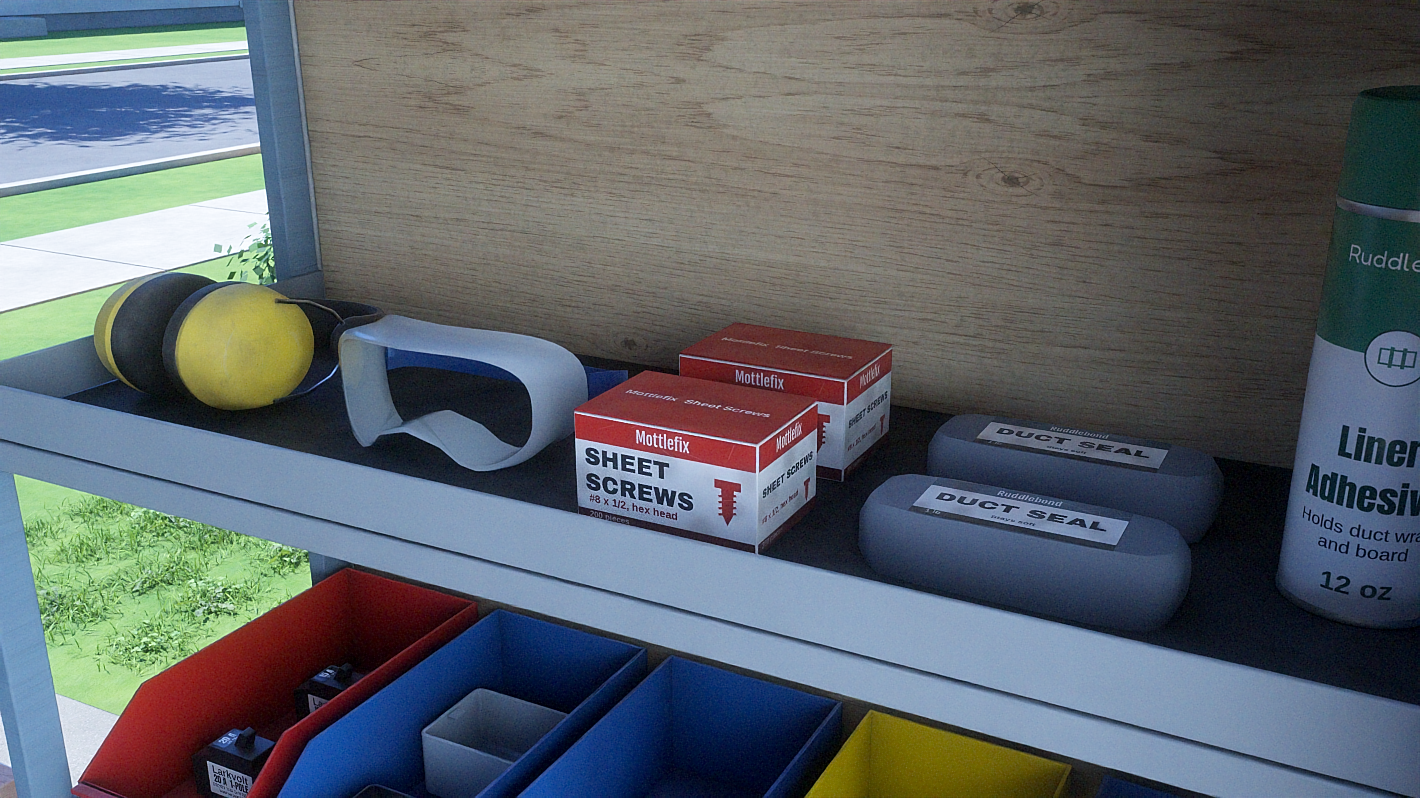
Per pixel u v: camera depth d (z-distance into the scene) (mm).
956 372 837
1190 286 754
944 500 621
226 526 728
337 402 866
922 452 778
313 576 1140
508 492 723
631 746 949
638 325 941
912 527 609
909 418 834
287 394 855
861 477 742
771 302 885
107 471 764
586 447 672
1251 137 716
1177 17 716
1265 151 715
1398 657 556
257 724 1062
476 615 1070
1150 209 752
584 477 678
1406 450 551
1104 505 666
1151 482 654
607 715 911
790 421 654
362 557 684
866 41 800
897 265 834
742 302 895
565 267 956
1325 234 714
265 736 1059
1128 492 659
